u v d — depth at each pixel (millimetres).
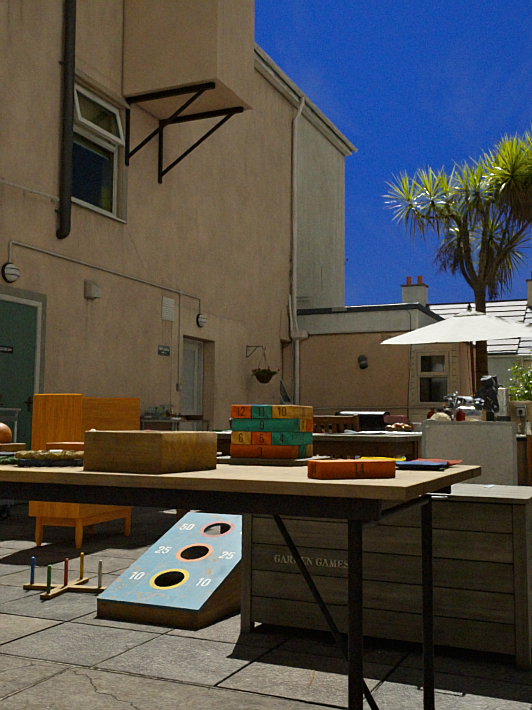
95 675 2658
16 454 1636
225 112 10282
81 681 2597
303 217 15506
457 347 13561
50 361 8520
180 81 9563
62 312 8724
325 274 16584
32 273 8299
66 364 8763
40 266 8416
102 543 5507
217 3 9441
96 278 9307
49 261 8551
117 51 9843
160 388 10528
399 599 2959
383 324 14084
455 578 2884
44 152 8532
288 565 3147
